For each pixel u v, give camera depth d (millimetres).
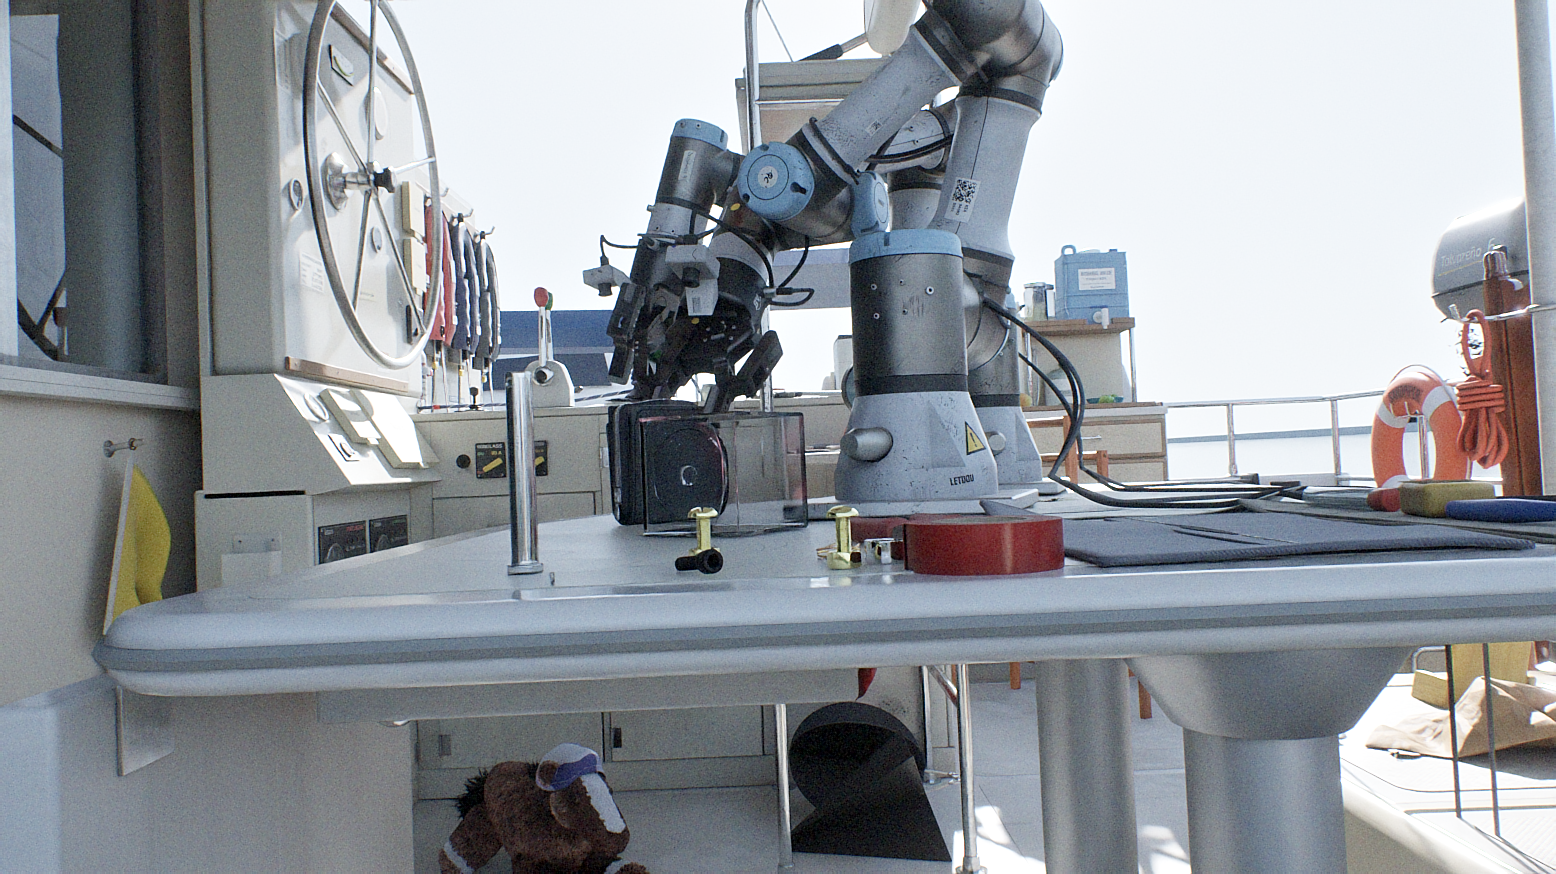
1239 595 412
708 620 412
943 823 2441
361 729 740
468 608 417
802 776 2524
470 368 4285
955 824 2431
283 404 2220
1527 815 970
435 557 652
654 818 2561
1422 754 1161
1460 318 1645
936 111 1281
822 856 2269
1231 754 467
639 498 923
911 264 889
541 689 580
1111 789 747
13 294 1779
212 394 2221
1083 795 747
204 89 2292
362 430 2409
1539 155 1535
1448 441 3472
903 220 1371
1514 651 1342
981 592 414
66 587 1947
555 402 2887
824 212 1011
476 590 457
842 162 963
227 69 2280
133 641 421
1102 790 746
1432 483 574
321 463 2216
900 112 953
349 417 2386
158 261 2202
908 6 2530
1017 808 2523
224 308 2266
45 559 1895
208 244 2279
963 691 2153
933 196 1366
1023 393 3996
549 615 414
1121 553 459
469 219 4364
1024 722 3321
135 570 2073
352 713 580
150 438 2226
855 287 917
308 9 2472
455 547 736
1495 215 2475
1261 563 438
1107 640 411
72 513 1972
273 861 608
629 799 2716
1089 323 4240
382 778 775
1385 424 3824
